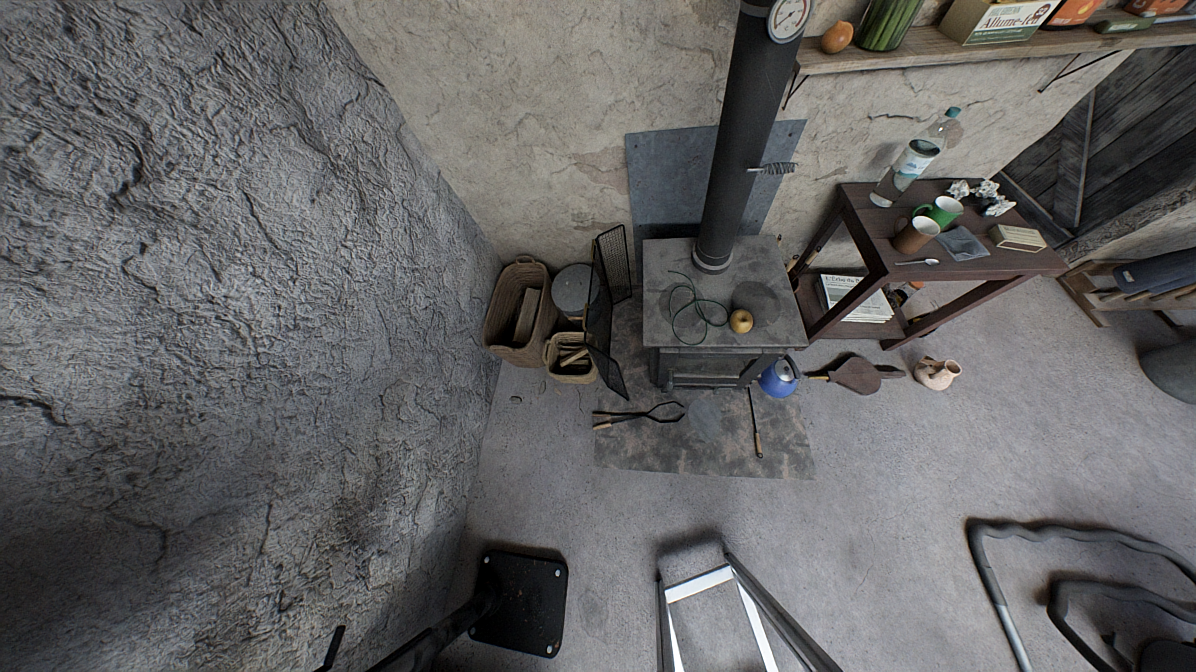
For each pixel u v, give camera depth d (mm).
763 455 1240
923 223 818
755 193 1134
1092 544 912
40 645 334
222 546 517
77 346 373
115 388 404
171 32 457
